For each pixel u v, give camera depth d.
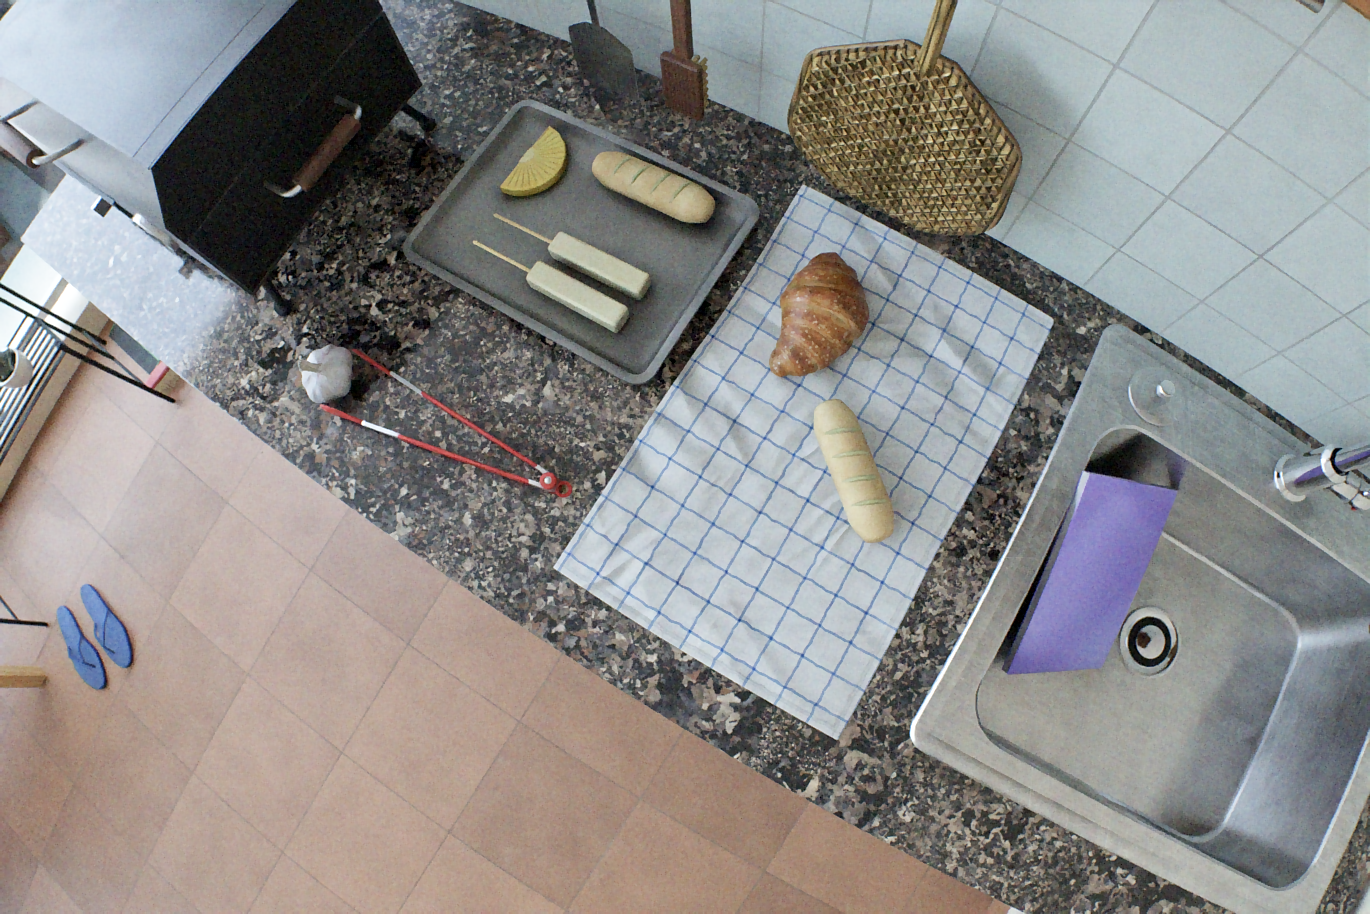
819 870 1.430
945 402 0.727
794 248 0.776
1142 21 0.439
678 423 0.736
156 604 1.636
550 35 0.869
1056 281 0.754
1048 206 0.674
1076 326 0.741
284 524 1.670
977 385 0.730
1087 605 0.753
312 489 1.688
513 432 0.743
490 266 0.786
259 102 0.594
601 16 0.784
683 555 0.704
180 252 0.825
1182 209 0.568
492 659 1.574
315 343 0.780
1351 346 0.554
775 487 0.715
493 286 0.779
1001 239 0.763
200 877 1.465
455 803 1.499
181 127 0.535
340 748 1.537
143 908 1.443
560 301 0.760
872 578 0.689
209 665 1.594
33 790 1.522
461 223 0.801
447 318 0.778
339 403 0.761
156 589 1.646
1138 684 0.804
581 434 0.739
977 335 0.743
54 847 1.482
